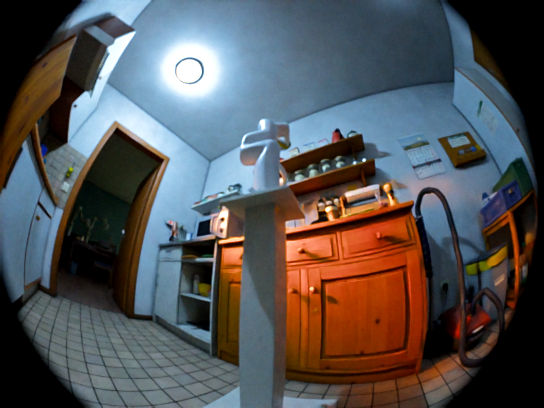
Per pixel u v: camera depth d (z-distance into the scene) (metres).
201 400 0.297
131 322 0.969
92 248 2.074
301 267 0.801
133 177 3.075
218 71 1.416
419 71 0.983
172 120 1.952
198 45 1.101
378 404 0.166
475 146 0.603
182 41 1.018
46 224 0.506
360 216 0.720
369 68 1.221
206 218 1.513
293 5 0.739
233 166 2.309
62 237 0.705
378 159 1.228
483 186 0.522
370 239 0.668
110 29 0.318
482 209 0.466
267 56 1.281
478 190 0.560
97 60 0.424
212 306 0.960
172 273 1.350
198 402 0.278
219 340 0.822
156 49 1.014
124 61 0.987
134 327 0.885
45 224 0.484
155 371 0.408
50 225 0.594
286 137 0.902
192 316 1.240
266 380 0.266
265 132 0.715
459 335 0.184
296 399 0.341
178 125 2.044
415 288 0.459
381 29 0.738
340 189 1.333
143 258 1.449
